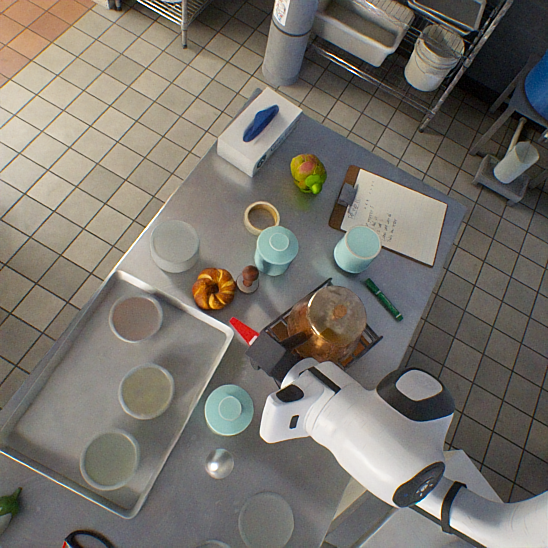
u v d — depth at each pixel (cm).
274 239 117.3
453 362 221.4
